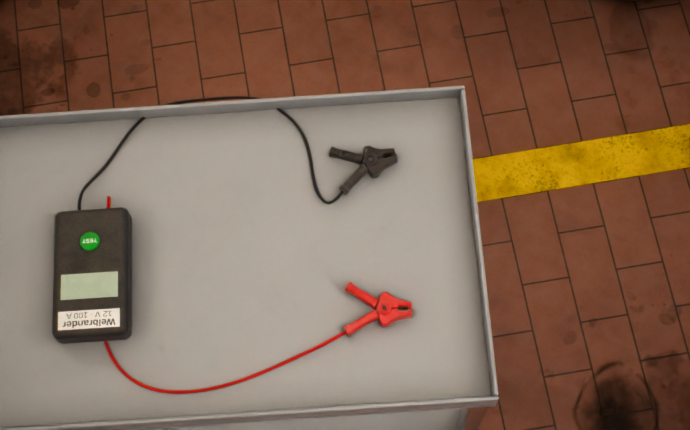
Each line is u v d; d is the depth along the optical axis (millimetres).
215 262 1654
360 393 1584
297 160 1706
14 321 1631
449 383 1586
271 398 1585
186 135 1724
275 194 1688
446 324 1615
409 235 1662
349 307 1627
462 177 1691
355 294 1618
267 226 1672
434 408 1576
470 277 1638
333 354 1604
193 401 1586
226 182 1697
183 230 1672
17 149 1723
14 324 1630
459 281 1636
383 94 1710
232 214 1679
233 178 1699
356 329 1602
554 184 2631
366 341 1609
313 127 1724
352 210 1677
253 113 1734
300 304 1630
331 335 1613
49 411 1586
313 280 1642
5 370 1607
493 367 1562
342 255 1654
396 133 1718
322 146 1713
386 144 1712
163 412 1582
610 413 2448
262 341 1613
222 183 1696
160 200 1689
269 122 1729
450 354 1600
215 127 1728
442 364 1596
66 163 1713
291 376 1595
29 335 1624
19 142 1727
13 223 1682
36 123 1728
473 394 1580
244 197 1688
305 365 1600
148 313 1631
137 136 1726
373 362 1599
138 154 1716
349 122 1726
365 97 1715
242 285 1642
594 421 2443
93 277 1608
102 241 1627
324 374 1595
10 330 1627
